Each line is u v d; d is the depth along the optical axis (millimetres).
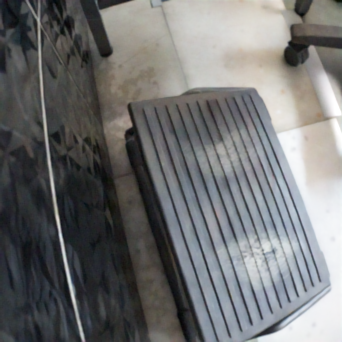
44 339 164
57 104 324
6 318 132
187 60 666
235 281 431
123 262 485
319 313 526
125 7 713
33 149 232
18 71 224
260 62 659
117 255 451
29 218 196
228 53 667
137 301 509
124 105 645
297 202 516
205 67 660
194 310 399
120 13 709
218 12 698
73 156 347
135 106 476
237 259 444
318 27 564
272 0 706
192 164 474
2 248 151
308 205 578
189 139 485
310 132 615
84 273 280
